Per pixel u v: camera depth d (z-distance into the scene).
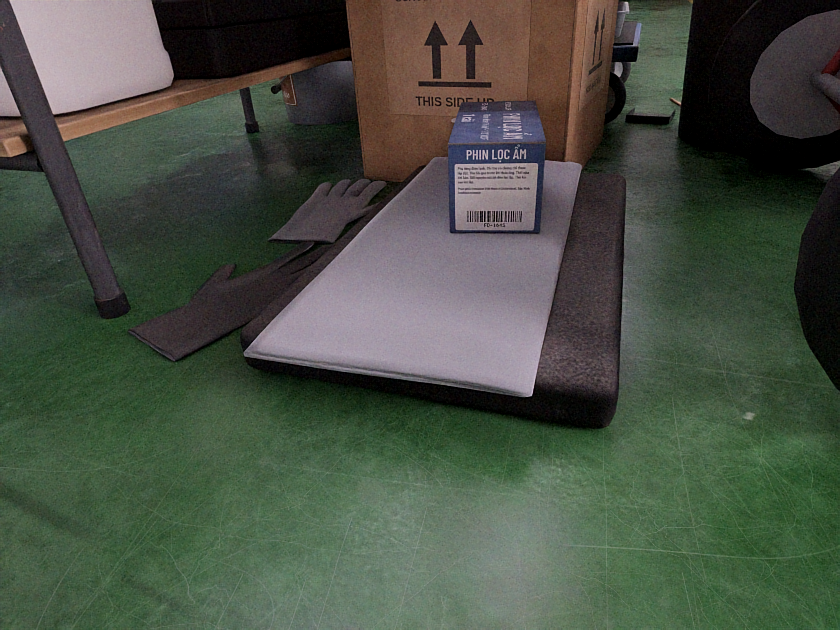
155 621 0.268
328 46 0.896
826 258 0.294
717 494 0.315
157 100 0.571
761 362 0.416
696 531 0.295
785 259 0.556
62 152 0.455
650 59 1.818
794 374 0.402
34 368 0.461
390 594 0.274
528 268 0.463
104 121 0.516
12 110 0.497
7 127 0.479
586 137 0.828
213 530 0.312
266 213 0.753
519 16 0.657
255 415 0.395
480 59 0.701
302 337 0.389
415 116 0.777
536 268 0.463
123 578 0.289
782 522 0.297
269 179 0.889
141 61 0.569
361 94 0.796
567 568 0.280
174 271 0.610
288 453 0.361
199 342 0.472
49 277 0.614
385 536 0.302
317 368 0.407
